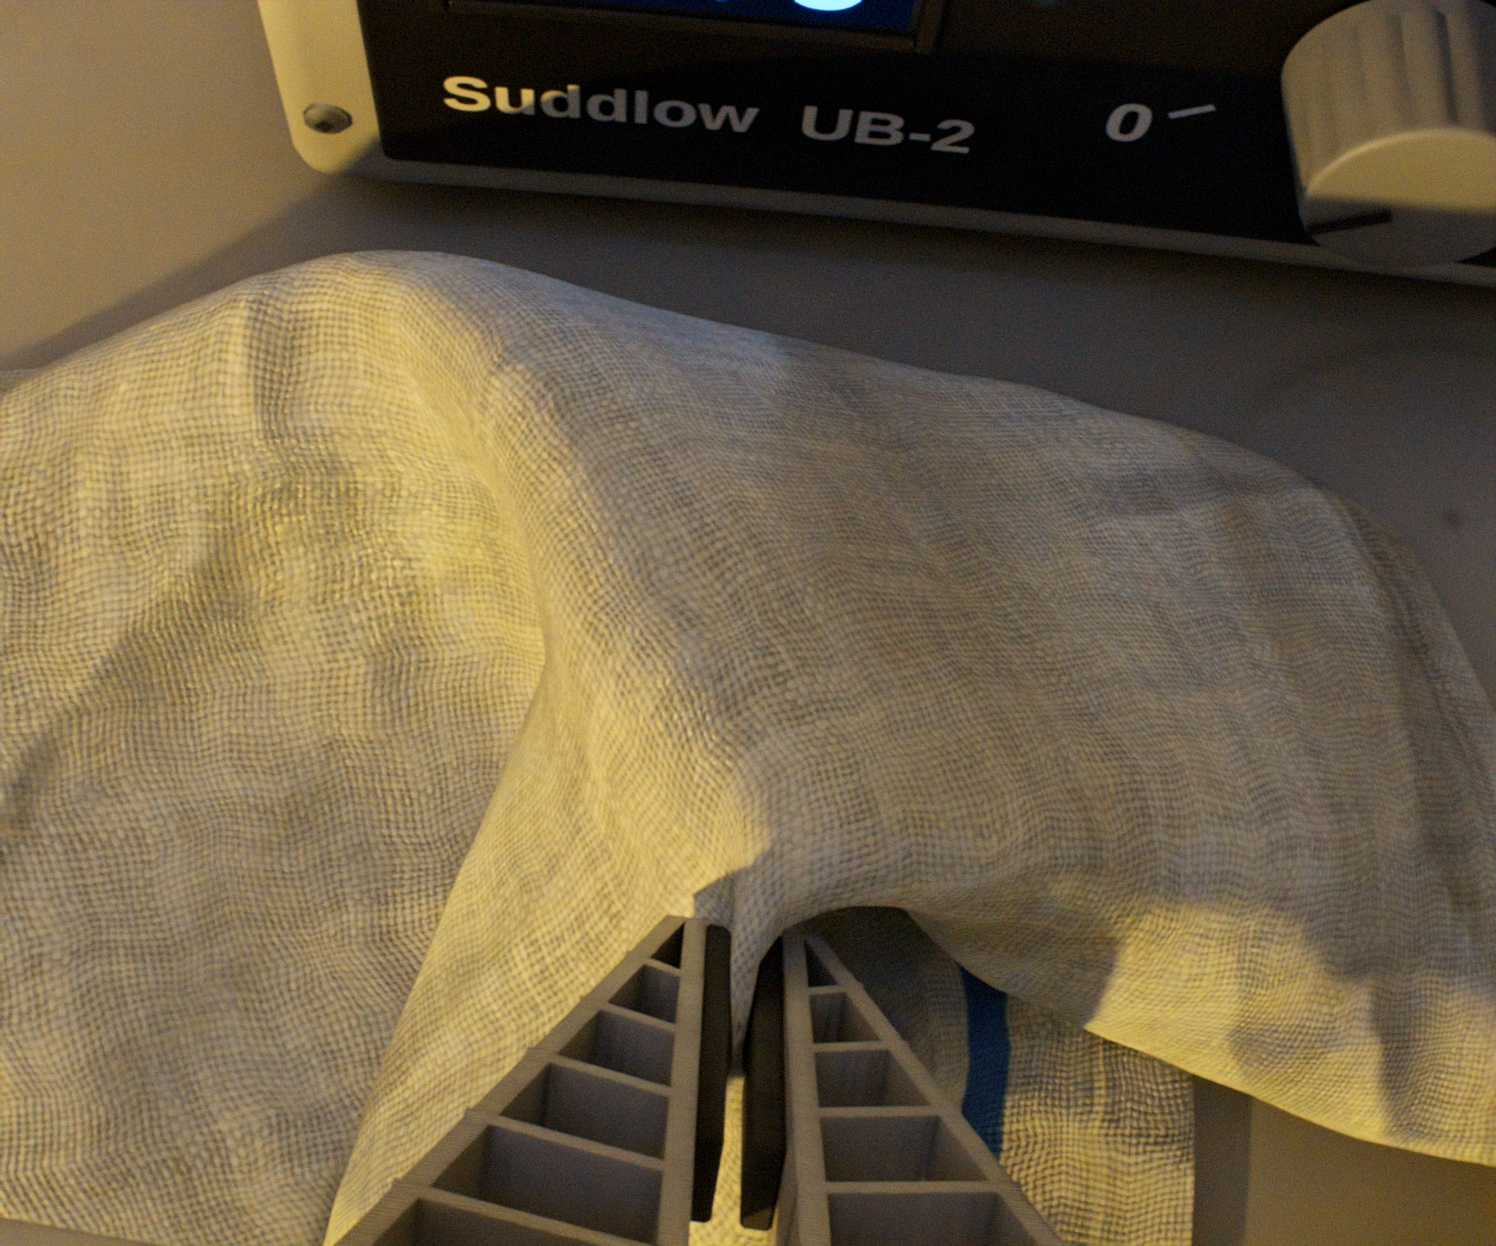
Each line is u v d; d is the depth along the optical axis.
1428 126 0.164
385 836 0.186
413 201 0.227
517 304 0.163
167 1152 0.171
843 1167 0.111
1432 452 0.224
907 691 0.145
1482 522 0.221
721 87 0.192
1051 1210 0.187
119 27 0.234
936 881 0.135
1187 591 0.183
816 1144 0.106
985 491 0.180
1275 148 0.195
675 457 0.154
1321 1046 0.174
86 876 0.175
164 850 0.178
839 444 0.173
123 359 0.174
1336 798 0.173
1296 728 0.176
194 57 0.233
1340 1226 0.190
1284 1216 0.190
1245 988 0.166
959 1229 0.103
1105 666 0.165
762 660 0.142
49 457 0.173
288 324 0.171
